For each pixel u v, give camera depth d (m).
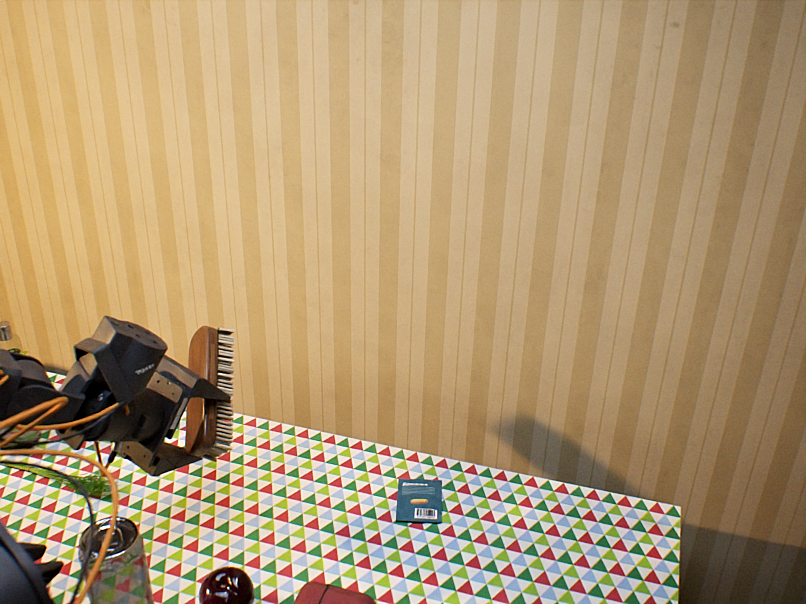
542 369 1.240
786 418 1.154
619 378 1.207
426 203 1.176
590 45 1.013
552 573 1.045
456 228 1.180
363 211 1.213
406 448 1.389
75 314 1.486
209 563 1.048
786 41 0.943
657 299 1.135
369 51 1.102
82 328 1.496
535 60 1.042
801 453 1.171
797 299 1.074
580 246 1.135
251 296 1.345
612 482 1.293
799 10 0.925
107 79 1.245
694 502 1.263
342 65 1.122
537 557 1.068
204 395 1.010
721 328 1.125
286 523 1.114
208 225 1.308
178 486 1.173
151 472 0.983
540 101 1.063
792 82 0.961
